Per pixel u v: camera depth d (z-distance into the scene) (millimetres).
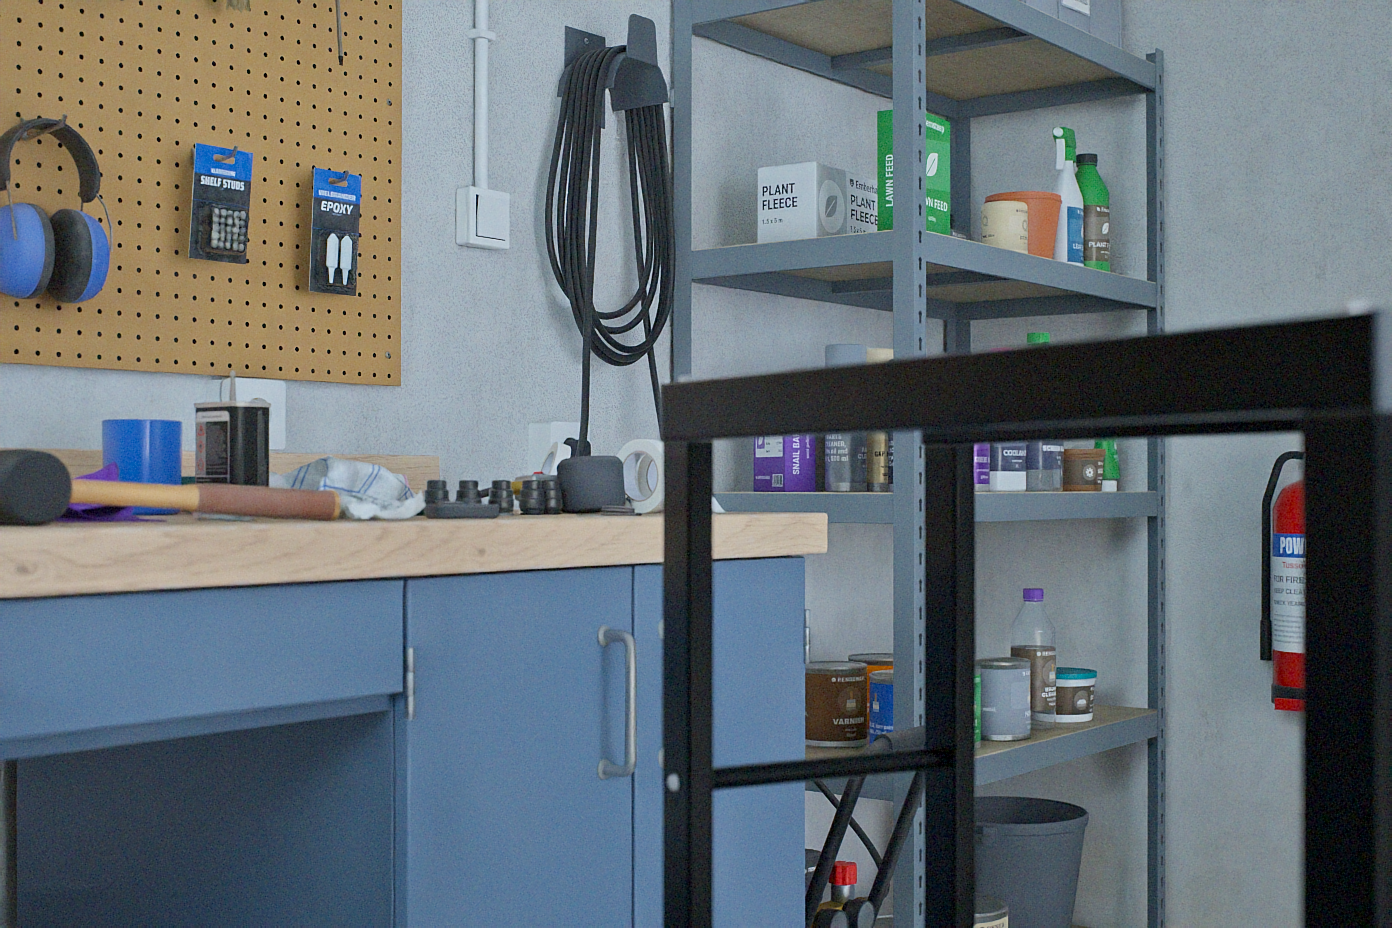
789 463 2778
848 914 2288
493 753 1580
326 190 2171
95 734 1281
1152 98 3274
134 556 1267
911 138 2547
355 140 2269
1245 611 3224
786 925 1941
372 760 1524
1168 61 3321
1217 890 3251
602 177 2691
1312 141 3156
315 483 1815
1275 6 3198
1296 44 3174
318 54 2221
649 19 2604
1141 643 3345
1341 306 715
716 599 1843
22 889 1848
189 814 1677
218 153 2027
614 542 1689
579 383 2647
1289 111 3181
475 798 1562
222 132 2104
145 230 2018
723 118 2936
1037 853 3049
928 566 1318
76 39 1948
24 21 1897
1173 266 3313
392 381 2318
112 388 2011
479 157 2459
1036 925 3067
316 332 2217
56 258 1875
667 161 2666
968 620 1295
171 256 2046
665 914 1209
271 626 1385
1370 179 3094
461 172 2454
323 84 2228
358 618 1456
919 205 2556
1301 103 3168
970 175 3574
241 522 1446
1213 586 3261
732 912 1862
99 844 1765
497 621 1585
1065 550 3442
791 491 2778
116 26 1989
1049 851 3056
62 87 1934
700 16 2783
